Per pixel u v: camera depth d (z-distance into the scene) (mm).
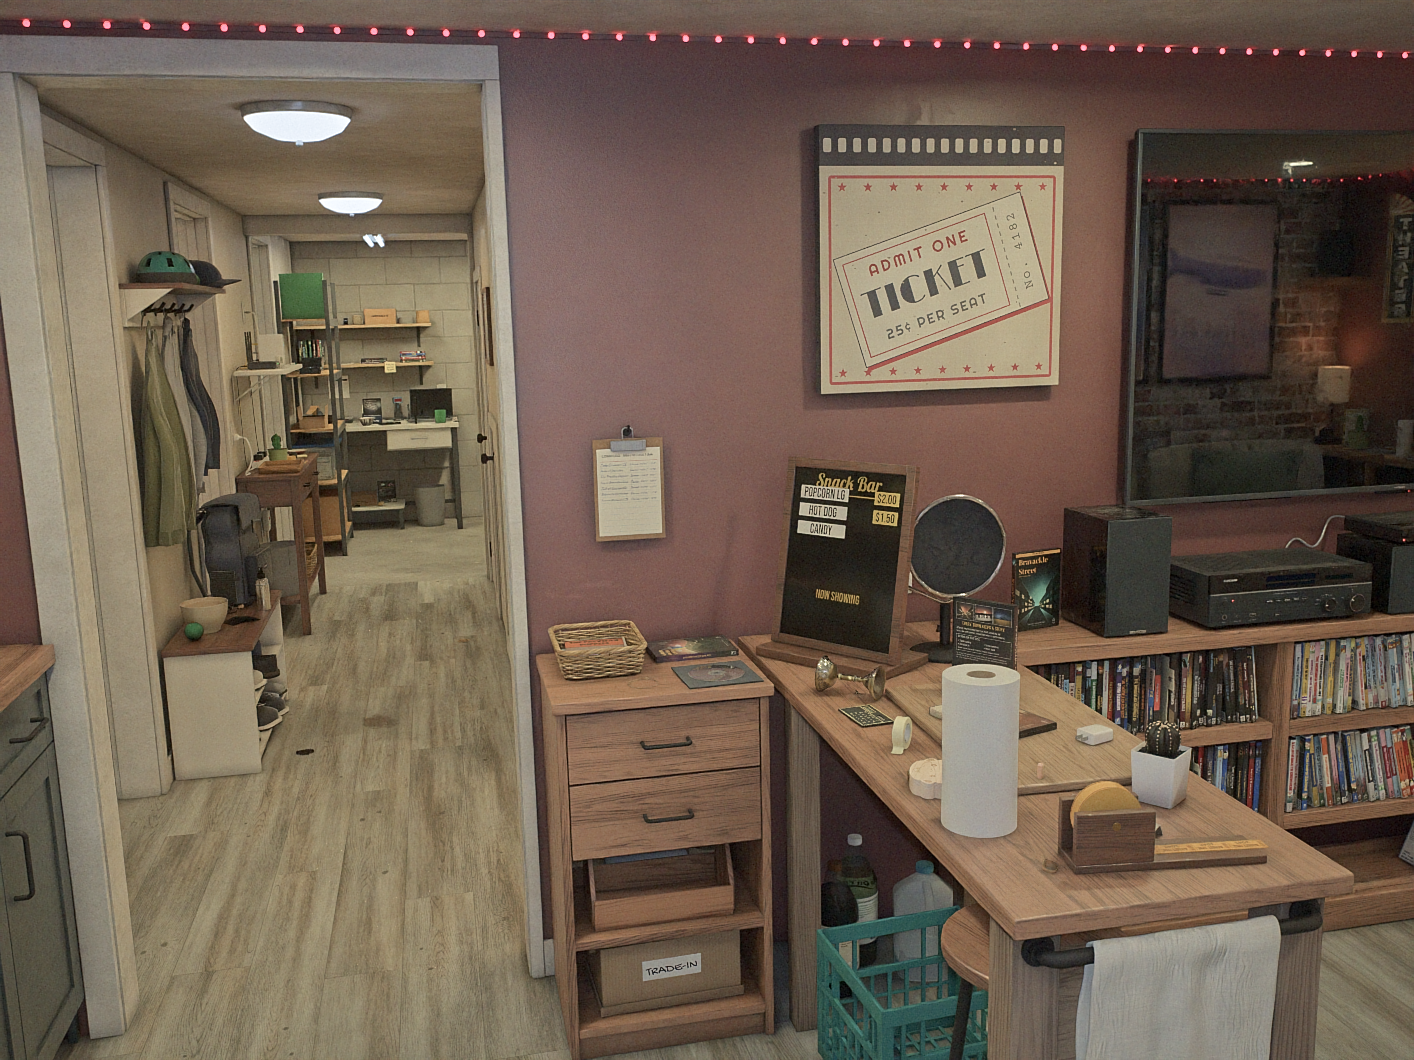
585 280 2735
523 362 2735
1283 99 3030
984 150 2846
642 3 2404
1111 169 2962
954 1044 2047
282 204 6317
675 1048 2668
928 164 2822
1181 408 3031
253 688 4312
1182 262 2967
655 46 2686
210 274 4676
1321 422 3123
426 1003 2867
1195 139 2922
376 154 4499
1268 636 2903
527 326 2724
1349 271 3070
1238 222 2982
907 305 2866
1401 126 3112
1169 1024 1628
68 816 2665
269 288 7884
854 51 2782
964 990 2024
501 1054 2662
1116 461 3092
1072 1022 1691
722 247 2789
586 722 2502
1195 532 3175
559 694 2527
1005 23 2650
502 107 2638
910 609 3036
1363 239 3064
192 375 4785
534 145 2665
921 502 2996
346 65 2541
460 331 9613
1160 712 2943
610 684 2587
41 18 2406
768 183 2788
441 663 5691
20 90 2440
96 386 3923
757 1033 2716
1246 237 2993
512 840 3748
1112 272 3006
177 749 4289
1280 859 1705
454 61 2585
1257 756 2989
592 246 2726
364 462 9617
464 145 4320
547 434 2773
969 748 1780
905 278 2855
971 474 3013
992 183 2863
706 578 2909
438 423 9137
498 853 3660
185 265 4198
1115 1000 1602
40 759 2536
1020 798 1938
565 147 2679
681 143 2732
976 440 3001
